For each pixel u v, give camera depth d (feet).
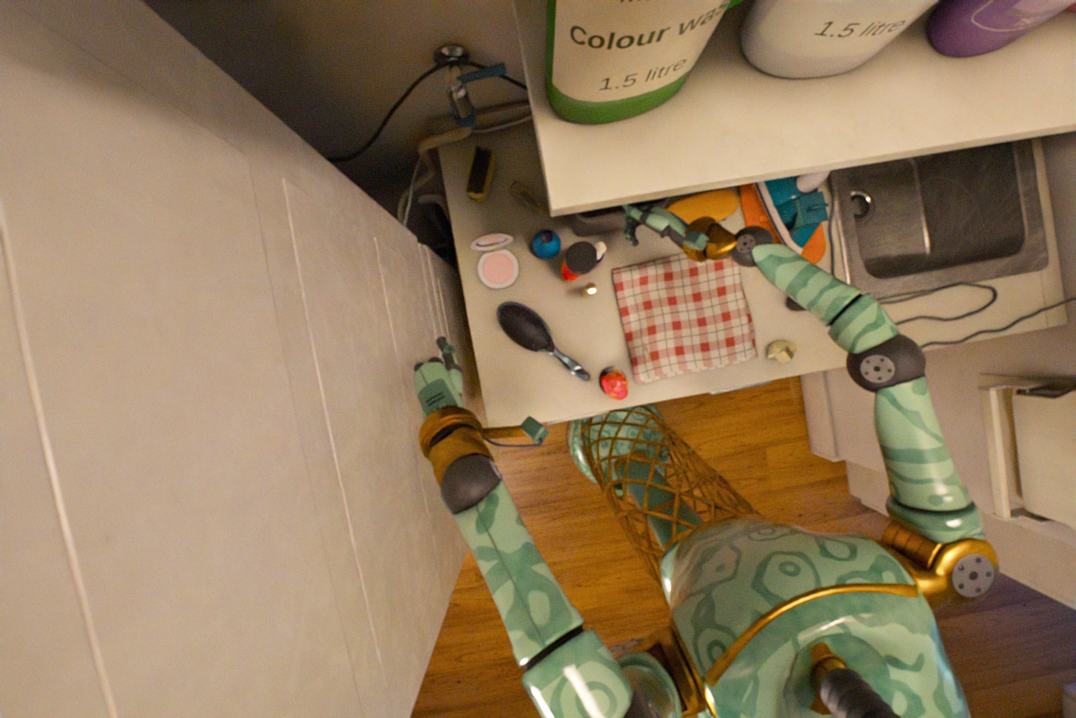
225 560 0.668
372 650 1.078
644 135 1.175
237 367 0.780
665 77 1.002
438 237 4.837
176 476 0.609
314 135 2.356
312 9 1.533
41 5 0.521
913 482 1.397
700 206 2.411
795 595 1.304
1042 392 2.665
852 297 1.482
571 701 0.805
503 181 2.573
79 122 0.547
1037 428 2.688
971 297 2.584
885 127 1.171
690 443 5.631
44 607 0.424
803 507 5.656
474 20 1.741
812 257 2.548
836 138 1.173
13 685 0.386
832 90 1.168
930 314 2.590
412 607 1.375
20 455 0.429
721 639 1.335
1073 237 2.487
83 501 0.477
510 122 2.493
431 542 1.701
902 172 3.202
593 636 0.894
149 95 0.672
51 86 0.516
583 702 0.804
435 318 2.490
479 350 2.611
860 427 4.678
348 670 0.946
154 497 0.568
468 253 2.590
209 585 0.628
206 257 0.747
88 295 0.525
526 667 0.883
